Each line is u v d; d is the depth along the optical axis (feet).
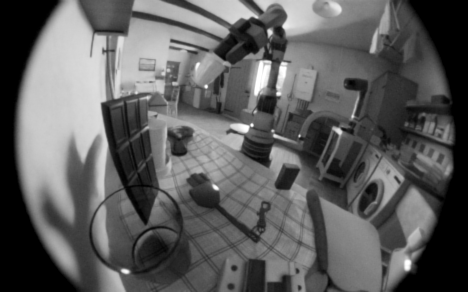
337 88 6.893
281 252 0.404
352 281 0.180
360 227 0.464
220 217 0.565
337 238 0.436
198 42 12.582
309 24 5.076
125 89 7.572
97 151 1.035
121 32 0.863
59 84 0.269
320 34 5.632
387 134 3.375
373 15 1.804
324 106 7.879
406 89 2.212
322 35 5.639
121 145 0.290
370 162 3.403
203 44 13.312
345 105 6.740
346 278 0.209
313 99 8.369
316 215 0.538
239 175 0.921
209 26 8.186
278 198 0.748
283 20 0.723
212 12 5.959
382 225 1.396
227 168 0.987
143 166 0.428
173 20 6.761
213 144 1.315
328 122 7.173
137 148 0.382
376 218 1.608
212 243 0.422
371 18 2.032
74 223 0.233
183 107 16.002
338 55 6.147
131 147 0.343
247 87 12.267
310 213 0.592
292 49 8.434
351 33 3.900
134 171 0.357
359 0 1.634
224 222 0.539
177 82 19.159
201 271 0.297
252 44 0.801
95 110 1.117
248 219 0.576
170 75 17.167
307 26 5.369
